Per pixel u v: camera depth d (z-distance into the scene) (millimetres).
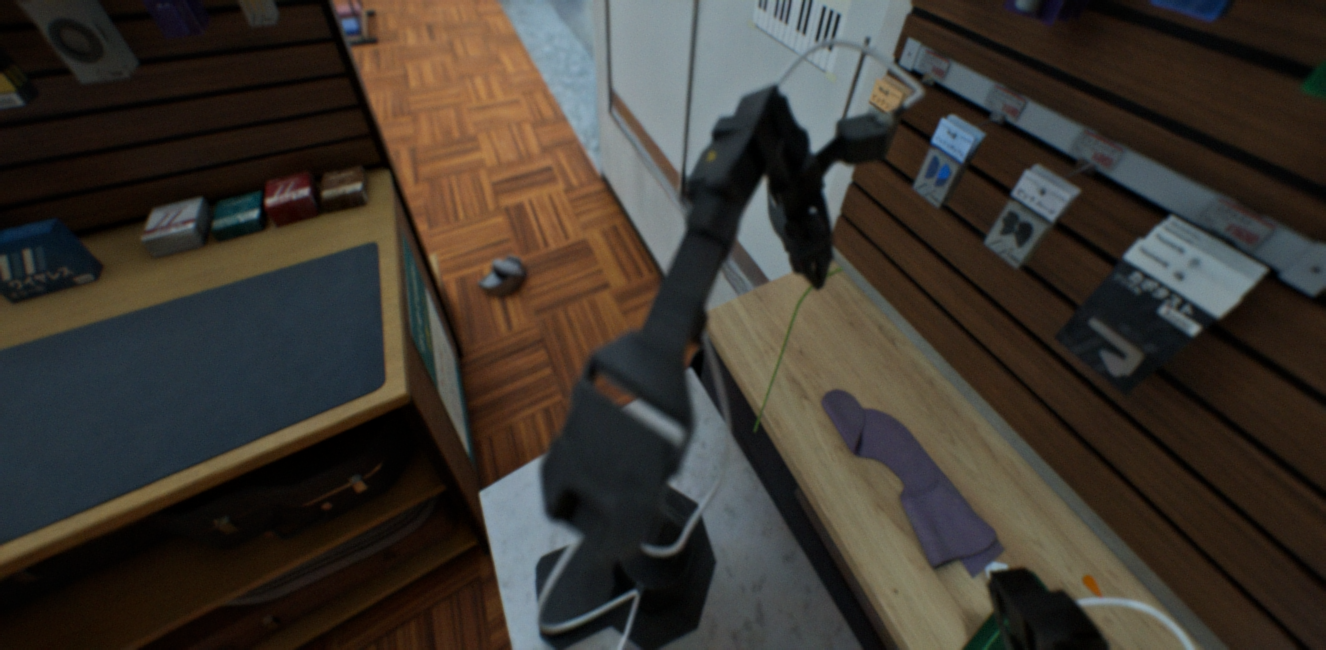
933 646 620
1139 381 533
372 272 1087
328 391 875
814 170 446
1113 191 598
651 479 292
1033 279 715
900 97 713
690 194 413
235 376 883
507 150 3063
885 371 920
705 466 774
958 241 810
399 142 3039
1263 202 486
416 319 1172
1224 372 544
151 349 910
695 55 1593
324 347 940
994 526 731
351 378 897
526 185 2814
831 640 624
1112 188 602
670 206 2013
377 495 1114
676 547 455
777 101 404
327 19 1111
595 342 2056
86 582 977
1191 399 581
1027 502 761
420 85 3604
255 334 950
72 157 1025
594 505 292
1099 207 615
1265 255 487
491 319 2103
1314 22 432
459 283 2238
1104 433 674
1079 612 462
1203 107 509
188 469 767
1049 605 481
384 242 1163
